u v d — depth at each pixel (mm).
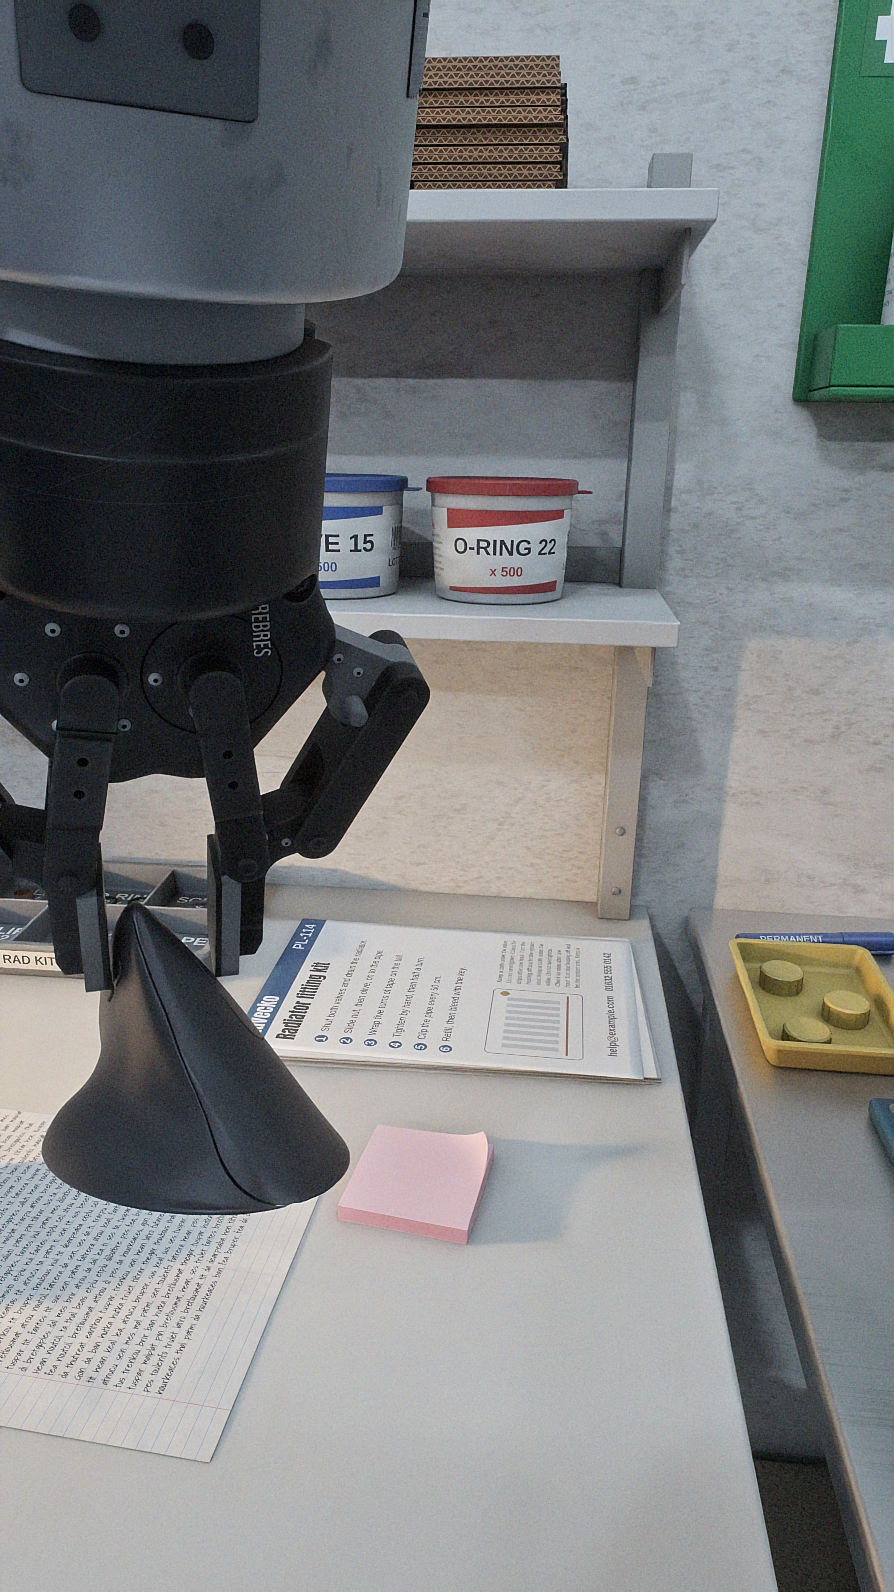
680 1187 612
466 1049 734
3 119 133
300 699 966
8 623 209
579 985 824
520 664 933
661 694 929
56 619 212
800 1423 1191
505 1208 593
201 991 269
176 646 223
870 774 933
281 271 154
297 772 276
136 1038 267
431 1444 452
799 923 957
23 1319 512
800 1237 575
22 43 127
